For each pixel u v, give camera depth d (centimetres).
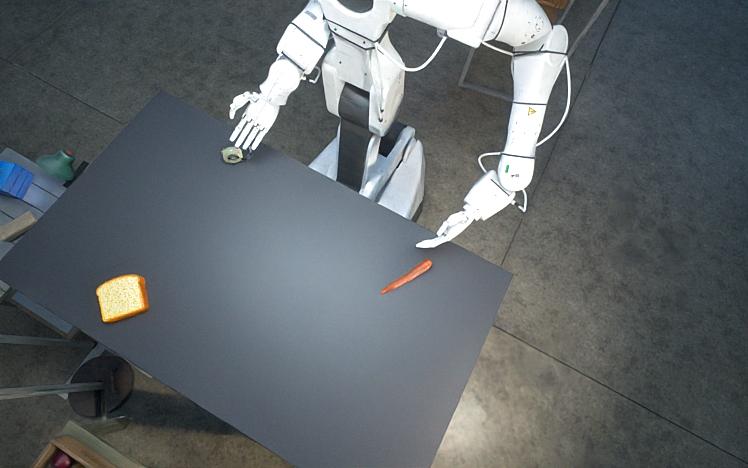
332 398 95.6
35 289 100.6
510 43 80.3
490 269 109.0
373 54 86.4
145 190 111.4
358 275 106.4
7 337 128.7
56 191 130.6
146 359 96.4
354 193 114.6
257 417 93.4
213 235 108.0
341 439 92.7
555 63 84.7
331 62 95.3
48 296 100.2
